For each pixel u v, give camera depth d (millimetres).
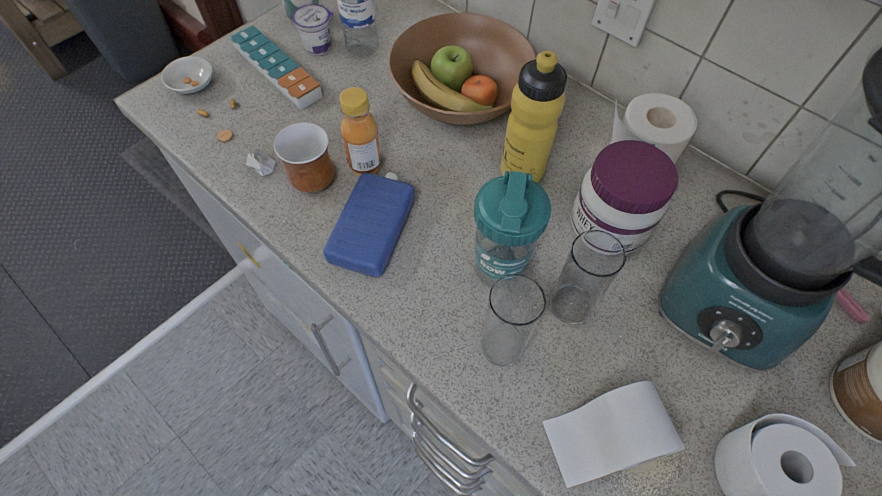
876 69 429
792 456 586
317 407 1580
